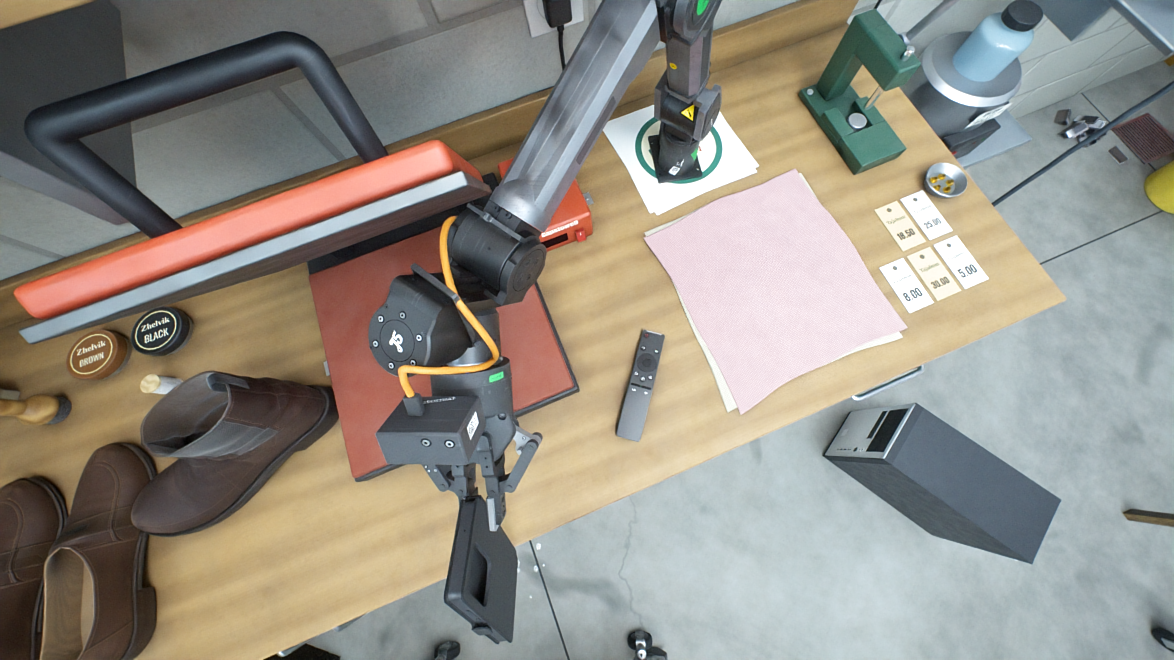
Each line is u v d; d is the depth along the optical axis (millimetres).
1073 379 1494
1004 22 807
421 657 1307
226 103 539
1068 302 1576
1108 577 1316
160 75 275
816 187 726
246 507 602
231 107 545
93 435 638
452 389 369
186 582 576
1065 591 1309
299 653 1276
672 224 708
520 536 581
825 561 1351
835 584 1332
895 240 692
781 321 656
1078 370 1503
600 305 675
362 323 633
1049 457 1422
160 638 557
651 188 734
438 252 664
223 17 459
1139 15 721
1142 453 1417
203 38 469
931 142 746
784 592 1330
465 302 328
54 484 618
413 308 306
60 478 621
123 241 642
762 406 622
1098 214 1676
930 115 945
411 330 310
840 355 636
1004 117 1088
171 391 467
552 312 674
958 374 1510
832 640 1289
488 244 342
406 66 585
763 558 1359
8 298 645
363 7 502
